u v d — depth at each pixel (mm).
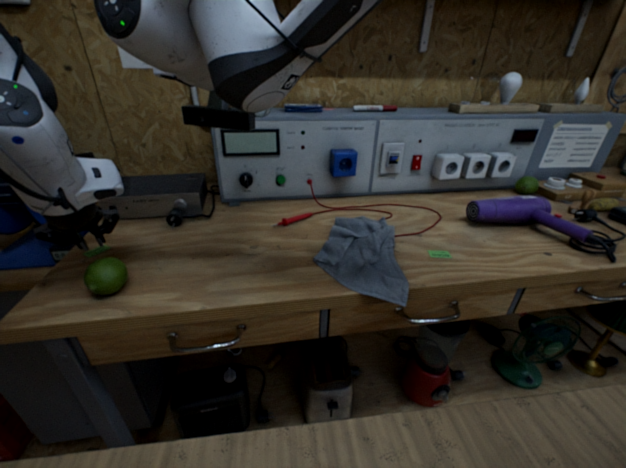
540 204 760
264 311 525
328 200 919
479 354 1290
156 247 666
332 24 287
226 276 579
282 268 605
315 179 899
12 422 1061
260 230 744
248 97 333
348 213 840
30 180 389
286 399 1101
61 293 528
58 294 526
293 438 334
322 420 982
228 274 584
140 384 1014
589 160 1035
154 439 1131
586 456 323
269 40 301
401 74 988
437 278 585
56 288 539
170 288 545
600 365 1228
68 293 528
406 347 1316
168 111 927
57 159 389
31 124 344
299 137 830
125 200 753
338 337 1115
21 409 936
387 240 696
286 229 750
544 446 331
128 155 969
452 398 1115
